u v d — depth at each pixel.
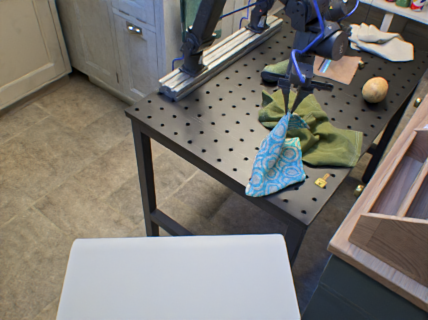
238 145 1.115
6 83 2.042
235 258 0.683
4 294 1.513
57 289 1.538
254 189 0.986
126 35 1.892
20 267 1.591
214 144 1.113
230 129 1.159
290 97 1.253
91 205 1.815
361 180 2.007
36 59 2.116
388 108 1.266
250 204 1.866
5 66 1.993
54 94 2.342
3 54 1.954
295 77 0.841
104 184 1.902
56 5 2.108
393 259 0.648
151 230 1.620
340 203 1.898
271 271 0.670
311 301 0.846
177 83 1.230
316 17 0.858
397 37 1.557
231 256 0.685
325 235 1.771
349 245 0.685
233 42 1.411
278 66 1.305
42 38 2.086
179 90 1.210
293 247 1.051
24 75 2.103
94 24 2.007
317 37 0.831
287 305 0.631
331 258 0.721
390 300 0.685
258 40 1.476
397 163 0.721
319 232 1.780
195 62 1.235
